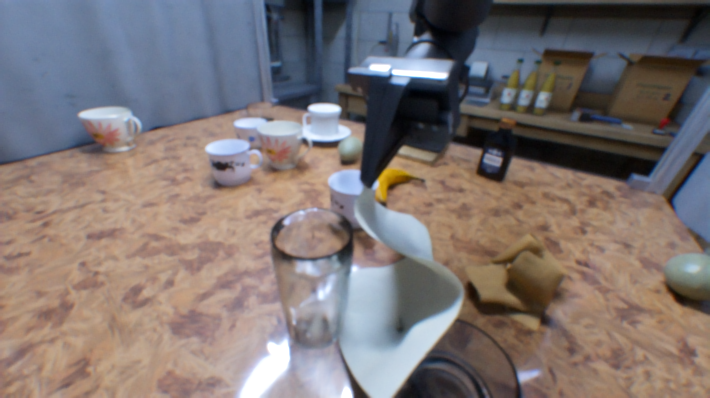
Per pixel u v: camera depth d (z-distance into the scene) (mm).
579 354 298
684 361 296
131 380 258
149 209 490
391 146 288
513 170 704
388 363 215
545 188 626
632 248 456
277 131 679
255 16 999
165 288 348
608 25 1782
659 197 613
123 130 672
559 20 1891
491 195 588
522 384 270
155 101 844
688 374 285
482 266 372
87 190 535
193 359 276
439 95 252
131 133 696
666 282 378
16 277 352
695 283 344
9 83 590
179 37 843
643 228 507
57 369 263
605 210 556
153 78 818
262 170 641
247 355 282
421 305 315
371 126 266
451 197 573
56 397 244
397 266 396
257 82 1109
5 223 441
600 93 1935
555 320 333
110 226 446
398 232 363
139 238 424
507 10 2011
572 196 600
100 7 671
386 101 254
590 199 592
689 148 568
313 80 3065
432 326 212
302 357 282
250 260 395
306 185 590
